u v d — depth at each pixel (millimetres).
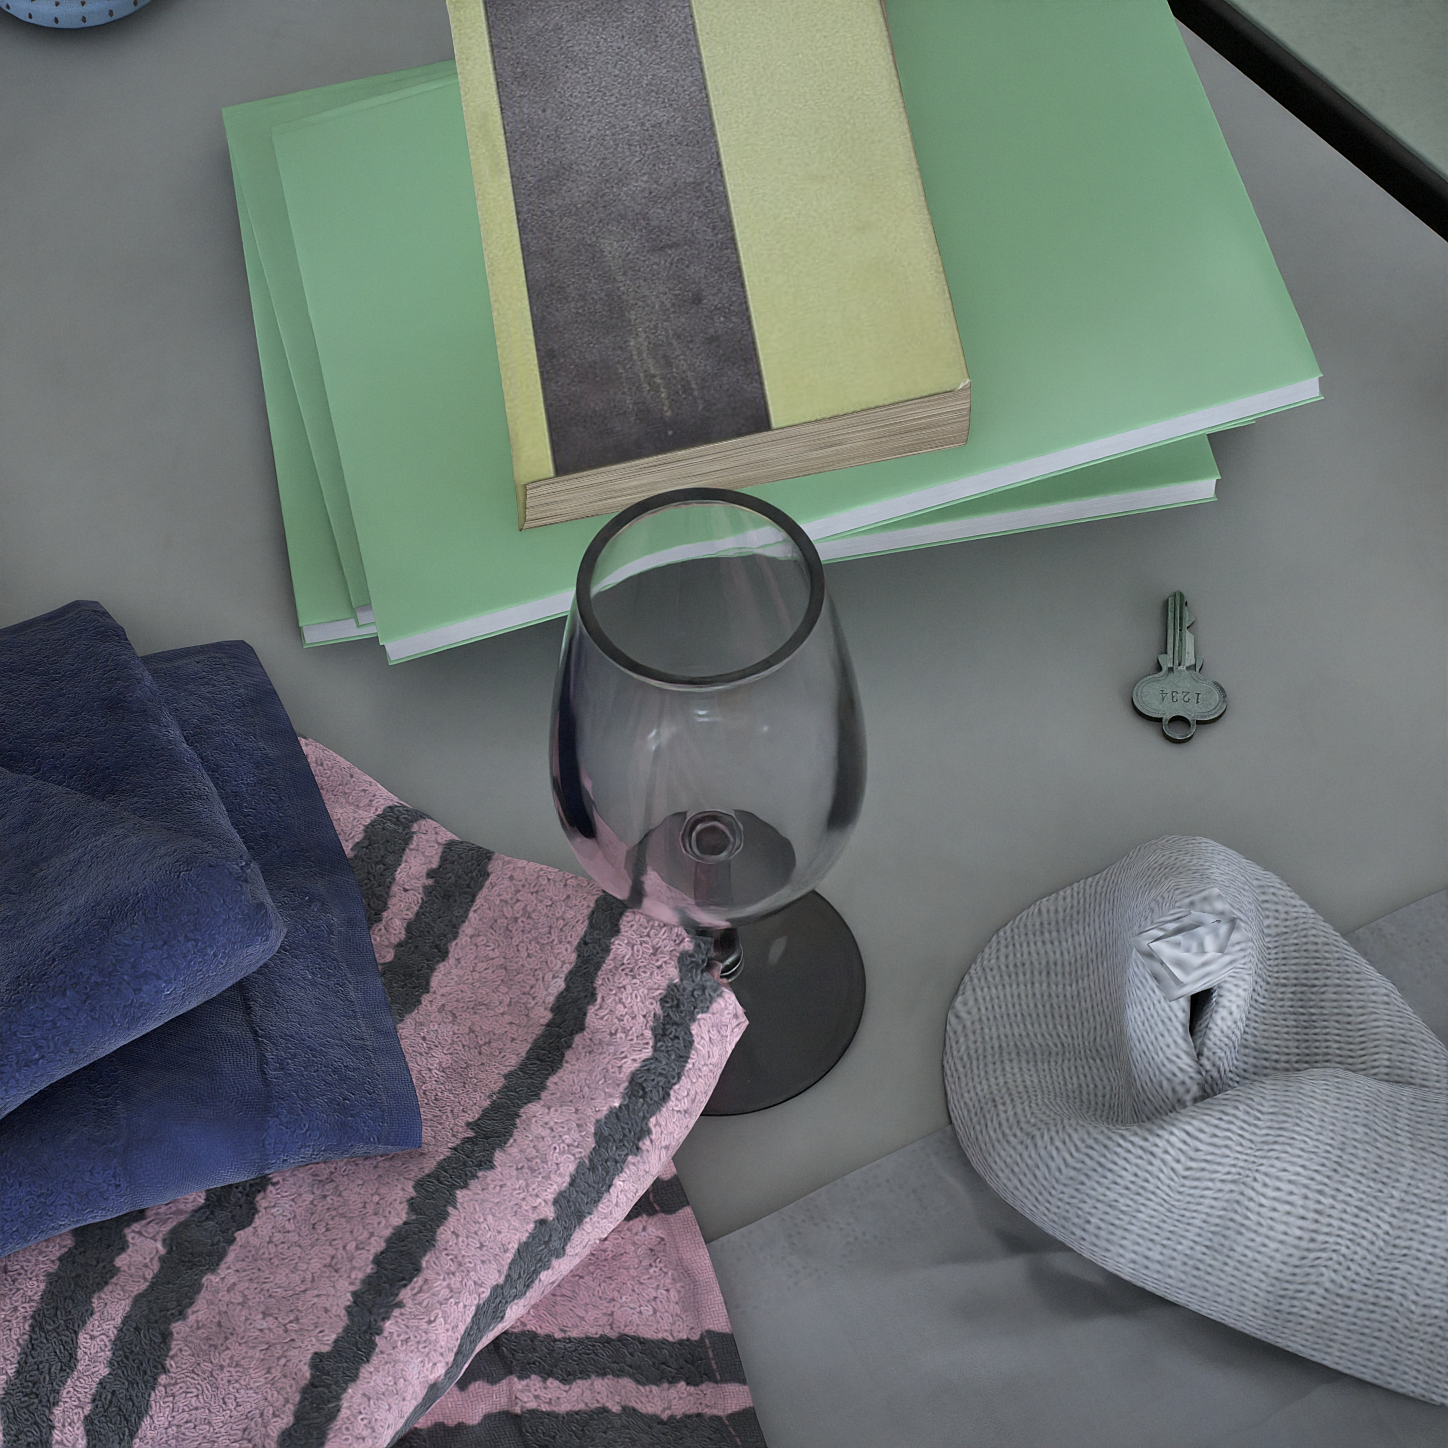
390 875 815
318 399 895
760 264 862
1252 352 845
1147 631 873
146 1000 728
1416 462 900
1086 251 869
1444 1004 811
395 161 922
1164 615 875
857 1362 767
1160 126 886
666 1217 781
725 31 903
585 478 839
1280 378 840
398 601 848
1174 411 840
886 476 843
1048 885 833
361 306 898
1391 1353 754
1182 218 869
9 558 893
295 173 925
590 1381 739
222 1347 702
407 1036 783
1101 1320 770
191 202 958
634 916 788
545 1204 744
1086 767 851
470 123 901
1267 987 806
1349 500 893
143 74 985
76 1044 720
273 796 824
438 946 803
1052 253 870
